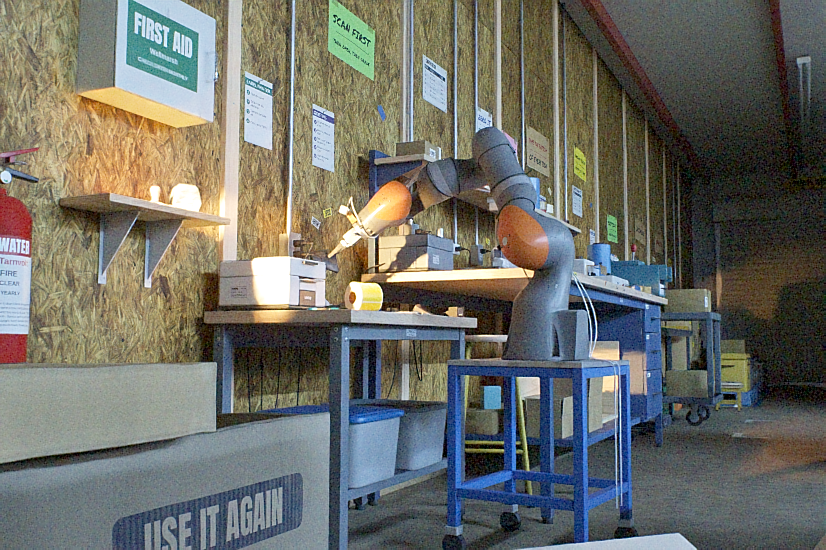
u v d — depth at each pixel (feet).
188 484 2.661
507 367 7.645
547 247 7.987
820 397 30.903
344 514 7.093
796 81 26.181
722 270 40.634
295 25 9.574
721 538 8.643
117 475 2.399
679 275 36.970
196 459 2.707
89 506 2.297
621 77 25.856
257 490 2.974
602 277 14.650
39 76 6.344
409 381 11.976
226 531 2.807
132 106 7.010
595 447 16.032
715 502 10.582
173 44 7.068
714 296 40.886
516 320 8.081
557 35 19.583
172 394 2.446
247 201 8.649
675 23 21.454
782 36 21.536
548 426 9.344
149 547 2.488
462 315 9.461
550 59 19.198
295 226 9.443
